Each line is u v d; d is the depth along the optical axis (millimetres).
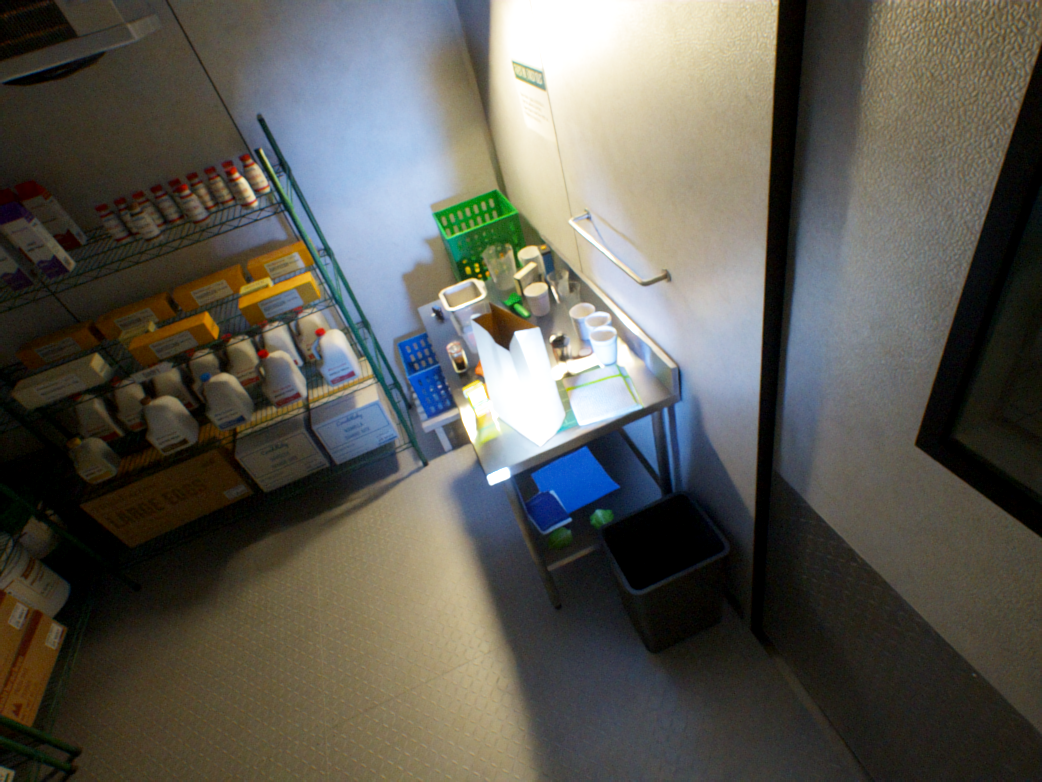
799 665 1736
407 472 2902
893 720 1329
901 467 955
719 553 1675
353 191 2560
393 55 2319
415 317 3016
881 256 818
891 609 1150
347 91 2337
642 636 1911
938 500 907
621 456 2252
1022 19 552
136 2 1815
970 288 705
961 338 745
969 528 870
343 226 2632
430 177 2635
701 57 965
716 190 1078
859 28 712
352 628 2312
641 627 1835
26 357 2365
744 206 1015
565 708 1894
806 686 1752
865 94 739
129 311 2394
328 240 2646
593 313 1859
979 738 1056
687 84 1032
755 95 879
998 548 834
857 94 750
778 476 1371
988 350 761
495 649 2100
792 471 1302
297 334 2682
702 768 1685
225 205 2079
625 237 1587
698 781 1665
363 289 2835
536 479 2268
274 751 2026
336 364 2448
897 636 1170
